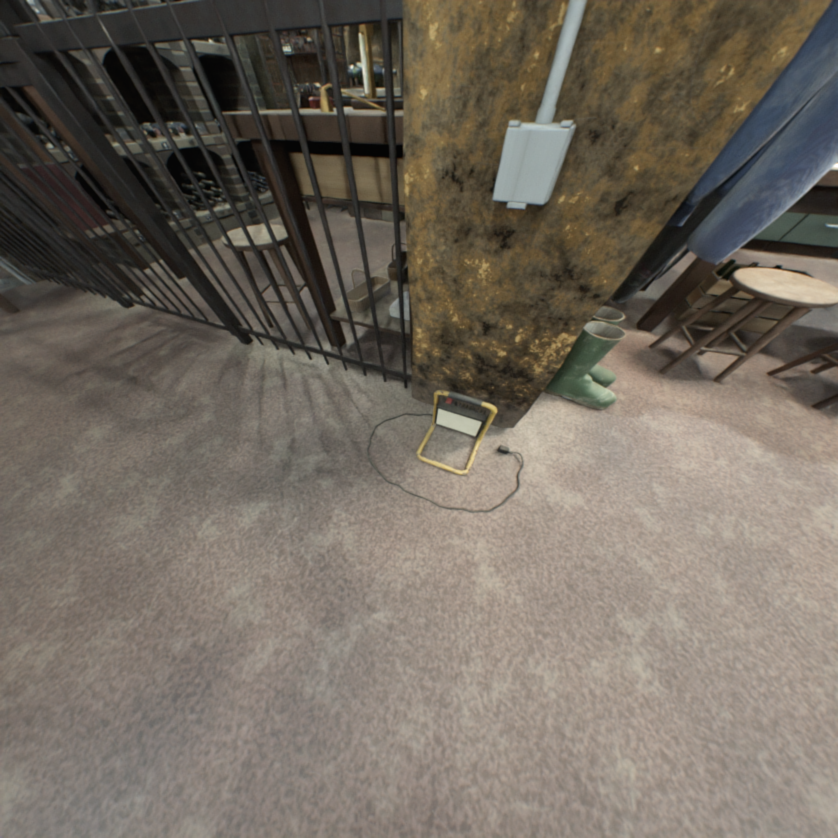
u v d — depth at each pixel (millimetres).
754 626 666
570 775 521
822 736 551
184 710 580
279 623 675
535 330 663
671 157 366
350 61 2297
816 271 2002
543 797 505
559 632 661
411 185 515
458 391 1003
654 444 1016
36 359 1371
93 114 1809
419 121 437
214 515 851
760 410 1123
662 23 292
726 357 1350
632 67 321
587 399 1111
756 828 483
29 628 672
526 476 933
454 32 351
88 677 613
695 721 566
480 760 534
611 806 499
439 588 721
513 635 658
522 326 669
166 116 2212
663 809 496
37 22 569
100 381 1260
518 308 634
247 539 804
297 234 748
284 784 517
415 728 561
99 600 708
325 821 490
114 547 792
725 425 1073
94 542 801
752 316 1121
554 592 714
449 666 622
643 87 329
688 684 601
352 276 1204
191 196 2290
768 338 1032
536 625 670
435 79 392
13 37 601
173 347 1430
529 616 682
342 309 1263
